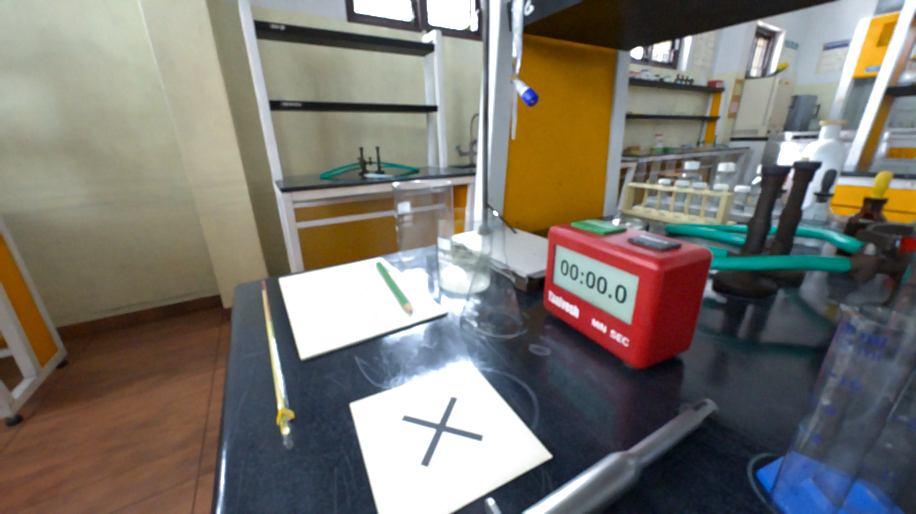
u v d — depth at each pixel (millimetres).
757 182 3831
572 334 318
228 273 1879
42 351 1452
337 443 209
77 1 1499
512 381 258
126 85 1647
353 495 178
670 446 191
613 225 308
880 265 318
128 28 1600
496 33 514
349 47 1822
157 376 1492
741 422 217
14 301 1359
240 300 401
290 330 335
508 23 516
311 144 2137
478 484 181
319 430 219
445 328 332
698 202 768
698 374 261
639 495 175
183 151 1638
